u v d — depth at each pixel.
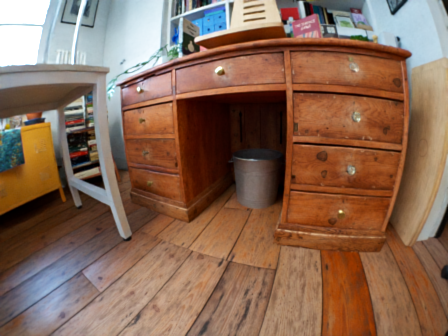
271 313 0.340
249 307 0.370
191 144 0.829
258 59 0.519
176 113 0.711
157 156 0.822
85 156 1.116
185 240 0.689
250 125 1.159
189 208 0.821
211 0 1.031
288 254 0.571
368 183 0.449
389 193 0.414
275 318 0.322
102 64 1.530
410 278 0.253
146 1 1.112
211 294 0.428
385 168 0.410
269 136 1.121
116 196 0.605
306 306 0.338
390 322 0.163
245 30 0.507
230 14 1.037
